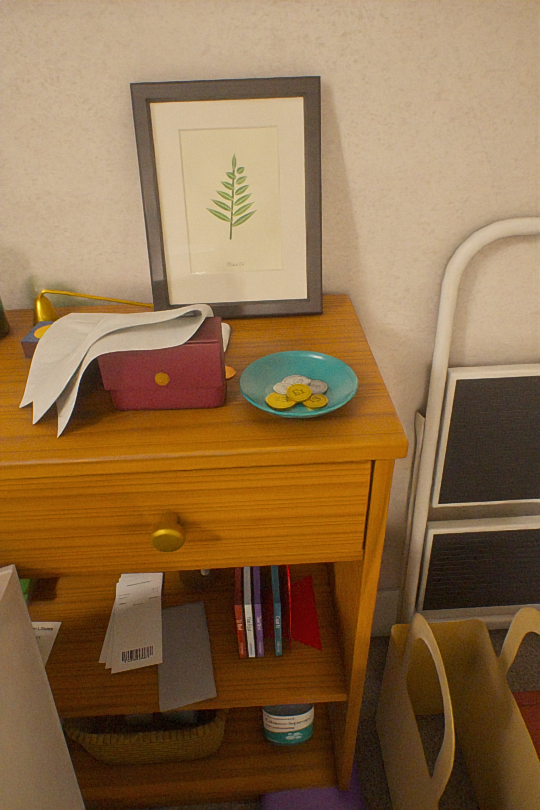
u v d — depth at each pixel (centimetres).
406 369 79.9
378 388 51.8
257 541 52.5
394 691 86.0
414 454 89.5
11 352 59.8
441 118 60.8
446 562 92.4
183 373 46.9
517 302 74.4
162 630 78.8
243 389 48.9
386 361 78.9
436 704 101.4
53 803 44.6
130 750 86.1
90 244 67.2
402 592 100.5
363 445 45.2
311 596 83.0
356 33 55.9
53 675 74.2
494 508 97.9
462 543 90.6
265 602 82.4
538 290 73.5
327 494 49.3
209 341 45.4
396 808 88.4
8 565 52.8
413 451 89.1
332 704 90.1
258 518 50.6
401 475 92.1
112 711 70.8
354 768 91.7
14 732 39.1
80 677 73.8
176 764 90.7
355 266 70.4
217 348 45.5
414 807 77.0
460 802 91.4
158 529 47.1
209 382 47.5
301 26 55.4
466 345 78.0
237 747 92.6
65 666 75.2
